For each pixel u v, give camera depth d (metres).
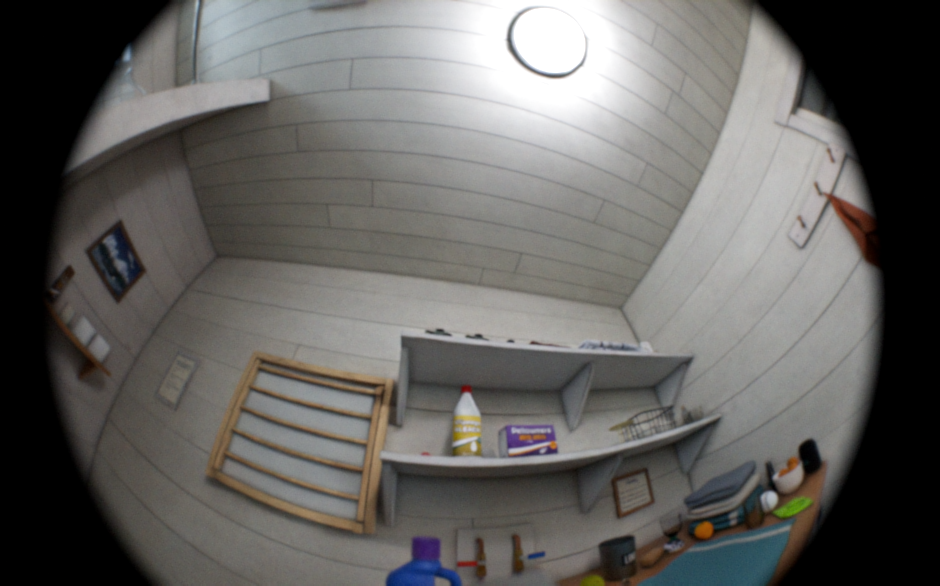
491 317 1.256
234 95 0.414
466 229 1.168
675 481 0.671
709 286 0.827
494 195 1.039
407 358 0.749
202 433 0.495
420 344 0.733
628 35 0.426
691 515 0.403
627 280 1.376
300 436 0.644
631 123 0.721
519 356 0.781
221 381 0.672
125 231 0.367
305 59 0.522
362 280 1.280
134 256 0.459
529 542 0.520
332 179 0.948
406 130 0.821
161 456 0.328
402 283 1.321
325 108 0.706
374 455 0.648
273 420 0.633
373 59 0.586
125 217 0.350
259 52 0.422
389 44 0.547
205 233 1.012
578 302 1.503
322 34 0.457
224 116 0.584
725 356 0.687
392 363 0.961
